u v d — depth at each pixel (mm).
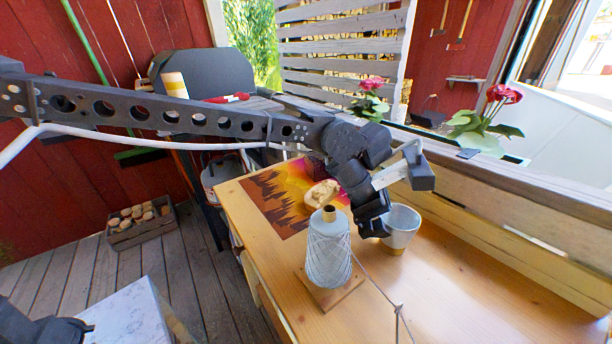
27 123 1097
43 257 1369
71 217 1393
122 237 1341
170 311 656
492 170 406
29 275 1261
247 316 1018
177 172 1659
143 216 1409
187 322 1008
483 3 2448
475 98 2804
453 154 467
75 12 1069
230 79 969
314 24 2015
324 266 342
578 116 881
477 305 360
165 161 1579
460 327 334
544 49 4025
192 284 1169
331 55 2738
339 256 335
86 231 1472
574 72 6317
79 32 1071
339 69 1946
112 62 1214
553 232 362
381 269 424
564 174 835
